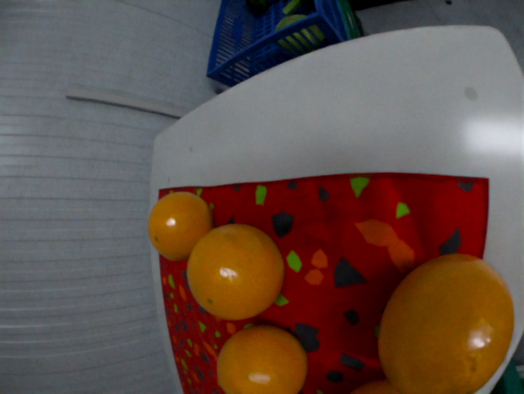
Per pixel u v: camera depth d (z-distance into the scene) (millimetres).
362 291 136
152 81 492
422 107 105
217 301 126
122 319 444
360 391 93
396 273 120
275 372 115
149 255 528
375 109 130
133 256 491
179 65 551
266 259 140
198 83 615
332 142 155
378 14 748
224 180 243
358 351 132
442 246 99
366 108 134
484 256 77
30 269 259
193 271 136
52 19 180
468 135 84
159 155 395
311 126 167
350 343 137
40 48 196
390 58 115
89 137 382
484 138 75
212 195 258
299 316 172
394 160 123
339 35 367
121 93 430
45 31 183
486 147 75
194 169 291
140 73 459
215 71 534
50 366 230
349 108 144
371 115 132
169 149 359
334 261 153
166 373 524
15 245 231
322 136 161
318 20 314
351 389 129
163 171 374
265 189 200
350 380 131
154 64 485
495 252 71
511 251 61
